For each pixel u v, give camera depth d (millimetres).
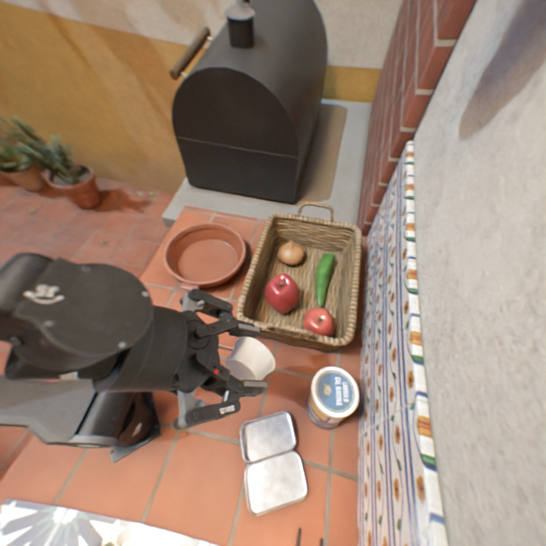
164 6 1429
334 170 1201
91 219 2106
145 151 2051
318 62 1102
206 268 780
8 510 523
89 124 2001
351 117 1419
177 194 1107
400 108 702
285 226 794
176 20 1453
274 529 502
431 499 296
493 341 256
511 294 247
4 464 1327
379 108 1123
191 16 1426
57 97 1915
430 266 406
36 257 176
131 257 1924
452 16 510
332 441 565
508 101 323
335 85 1483
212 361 302
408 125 632
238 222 891
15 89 1953
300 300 729
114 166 2227
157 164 2112
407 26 913
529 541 207
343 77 1453
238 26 813
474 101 401
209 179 1076
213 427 576
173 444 562
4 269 170
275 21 964
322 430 575
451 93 493
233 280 768
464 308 306
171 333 261
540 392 208
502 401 237
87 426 443
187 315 314
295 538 497
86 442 432
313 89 1043
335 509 515
